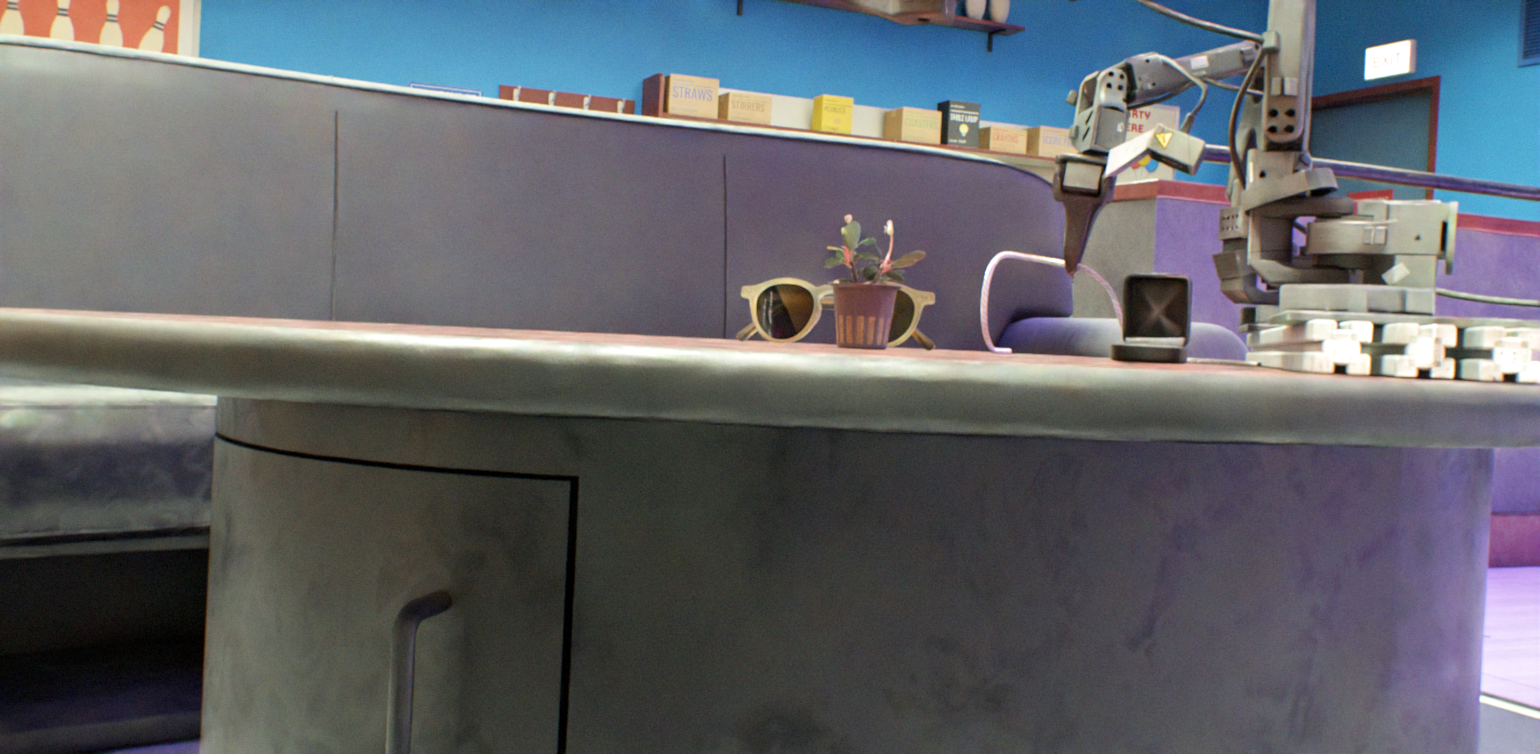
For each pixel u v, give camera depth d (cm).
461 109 235.6
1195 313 347.0
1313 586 85.0
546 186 239.7
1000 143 789.0
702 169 252.1
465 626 68.2
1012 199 269.8
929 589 73.4
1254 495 82.7
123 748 170.7
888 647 72.5
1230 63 120.9
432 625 68.6
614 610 67.8
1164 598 80.1
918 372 56.2
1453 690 92.0
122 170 204.3
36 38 202.3
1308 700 85.1
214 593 80.2
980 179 269.3
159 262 206.5
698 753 68.6
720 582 68.7
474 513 68.1
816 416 55.7
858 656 71.7
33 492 147.3
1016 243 268.5
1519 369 76.2
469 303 232.0
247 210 214.3
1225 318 350.8
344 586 70.6
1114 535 78.4
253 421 75.6
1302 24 87.7
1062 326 255.8
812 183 259.4
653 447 67.9
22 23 613.2
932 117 770.1
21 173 196.1
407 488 69.1
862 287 97.7
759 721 69.5
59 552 163.8
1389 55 820.8
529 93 702.3
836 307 99.3
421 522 68.8
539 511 67.7
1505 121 754.9
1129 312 109.1
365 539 70.0
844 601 71.3
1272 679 83.8
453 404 55.9
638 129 249.7
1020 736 76.1
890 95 786.1
